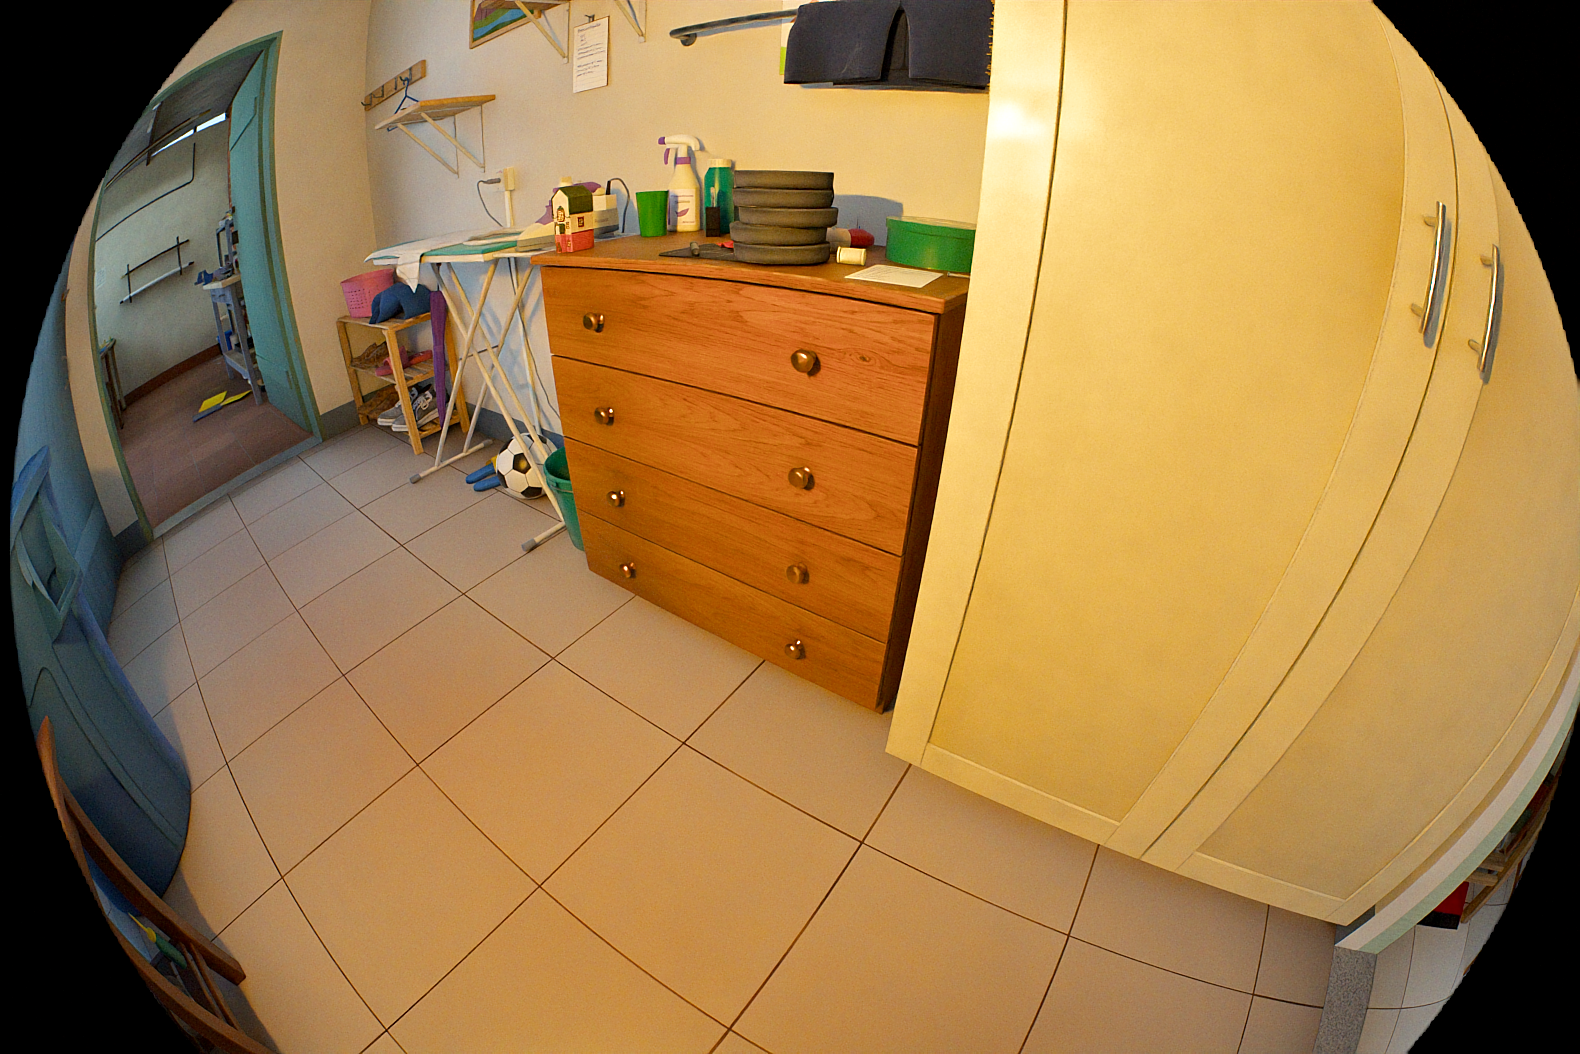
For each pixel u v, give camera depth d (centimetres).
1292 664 57.0
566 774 106.6
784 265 83.4
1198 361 50.5
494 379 207.4
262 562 153.4
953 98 87.6
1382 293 35.6
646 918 84.6
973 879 92.1
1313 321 41.6
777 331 84.2
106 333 278.4
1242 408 49.9
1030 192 50.7
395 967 68.9
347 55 150.8
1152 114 40.7
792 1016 72.6
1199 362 50.5
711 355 92.9
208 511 178.3
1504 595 35.5
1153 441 57.1
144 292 311.1
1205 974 71.3
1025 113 46.5
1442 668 44.3
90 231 68.4
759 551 109.2
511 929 79.6
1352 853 60.5
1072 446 62.6
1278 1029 57.5
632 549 131.6
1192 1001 67.6
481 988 69.9
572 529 161.0
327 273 200.5
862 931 84.6
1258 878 72.3
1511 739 36.4
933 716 94.4
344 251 203.2
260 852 78.0
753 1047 68.1
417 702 116.8
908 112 93.1
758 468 99.4
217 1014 34.6
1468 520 37.3
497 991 70.1
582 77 121.0
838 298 76.6
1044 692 80.9
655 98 116.3
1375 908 61.1
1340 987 59.1
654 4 101.7
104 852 30.3
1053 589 72.5
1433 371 34.6
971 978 77.2
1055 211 51.0
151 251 297.2
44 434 68.9
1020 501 69.4
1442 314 31.3
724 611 124.1
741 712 122.3
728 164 112.9
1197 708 68.0
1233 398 50.0
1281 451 49.2
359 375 235.4
